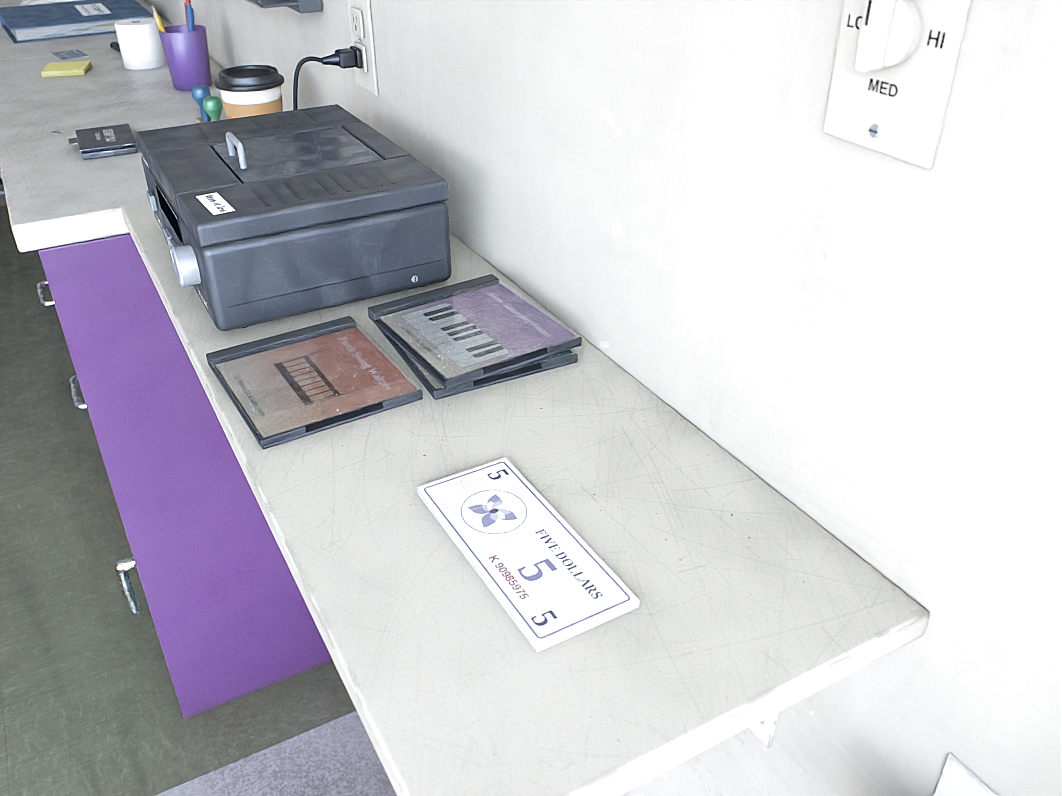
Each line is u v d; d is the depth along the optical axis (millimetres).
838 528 560
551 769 425
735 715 453
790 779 680
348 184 801
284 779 1470
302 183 803
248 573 1492
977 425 450
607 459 631
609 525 572
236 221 736
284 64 1399
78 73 1733
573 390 708
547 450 641
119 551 1933
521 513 574
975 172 415
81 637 1729
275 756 1506
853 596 518
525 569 531
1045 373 410
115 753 1513
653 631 497
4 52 1913
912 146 435
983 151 408
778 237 539
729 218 574
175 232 841
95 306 1175
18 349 2680
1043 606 443
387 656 483
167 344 1245
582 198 725
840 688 599
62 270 1136
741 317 589
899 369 484
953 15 399
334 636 496
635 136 639
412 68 960
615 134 661
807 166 504
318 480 613
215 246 740
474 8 802
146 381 1255
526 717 450
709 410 647
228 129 947
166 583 1424
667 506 587
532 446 645
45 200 1159
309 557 549
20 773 1482
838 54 460
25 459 2215
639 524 573
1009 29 383
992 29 390
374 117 1104
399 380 706
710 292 611
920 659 527
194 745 1525
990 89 398
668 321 663
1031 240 399
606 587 518
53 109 1528
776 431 588
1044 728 462
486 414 680
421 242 826
